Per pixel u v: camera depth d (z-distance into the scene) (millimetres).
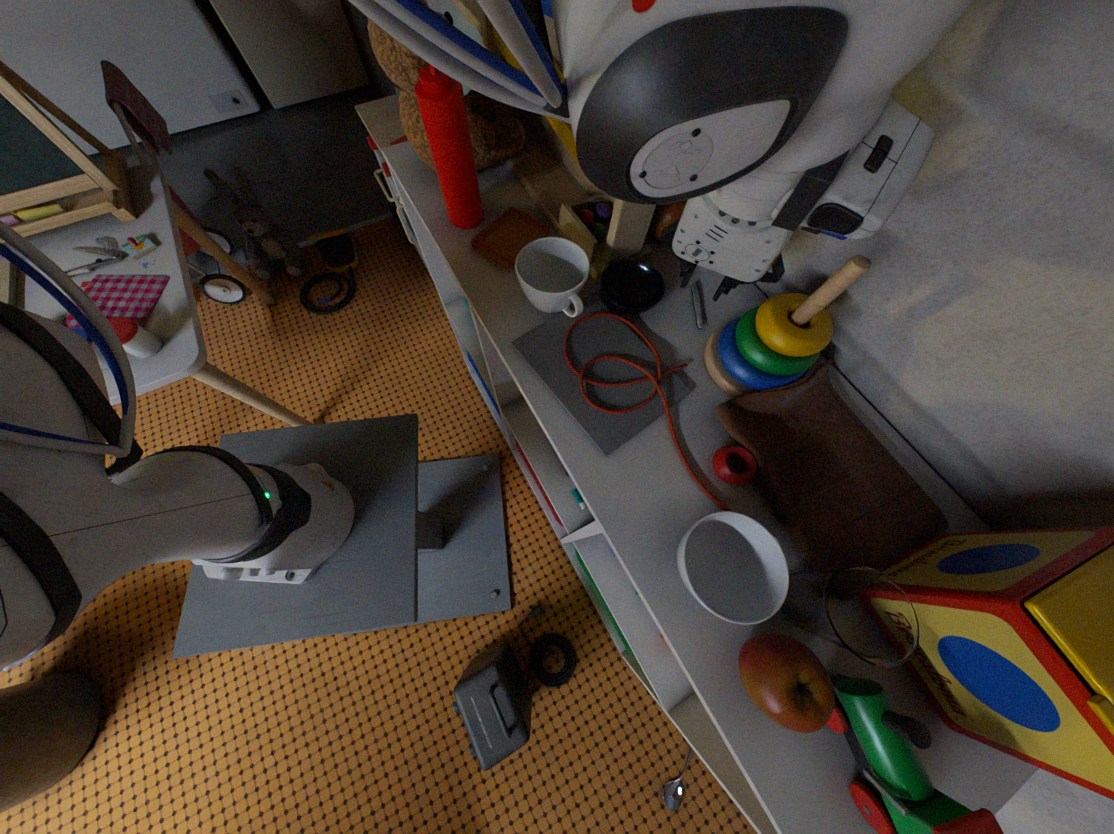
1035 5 222
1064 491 311
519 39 96
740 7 119
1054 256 259
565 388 414
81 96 1506
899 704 310
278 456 556
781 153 188
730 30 122
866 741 262
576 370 418
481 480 1139
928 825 227
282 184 1664
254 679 940
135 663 947
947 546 332
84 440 223
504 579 1032
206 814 839
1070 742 224
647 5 123
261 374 1280
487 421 1230
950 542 337
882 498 369
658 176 171
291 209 1604
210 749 884
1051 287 267
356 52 1781
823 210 215
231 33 1547
